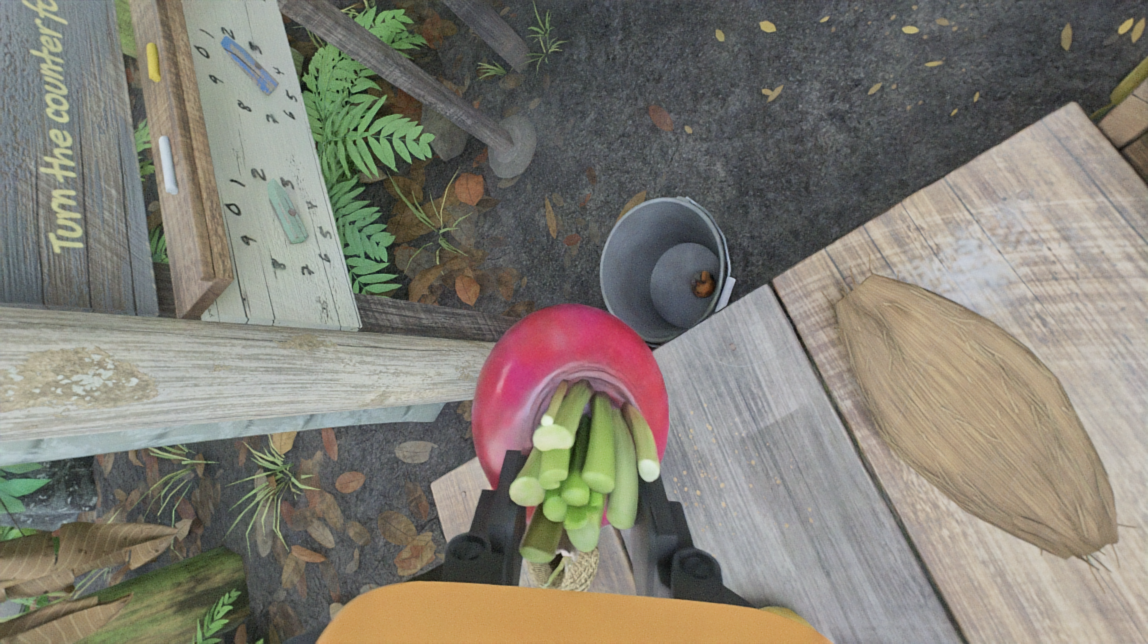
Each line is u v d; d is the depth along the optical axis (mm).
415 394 641
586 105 1477
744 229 1225
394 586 99
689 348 459
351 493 1419
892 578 371
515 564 146
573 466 153
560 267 1475
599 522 157
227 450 1671
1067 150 345
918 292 343
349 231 1240
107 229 457
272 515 1555
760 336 430
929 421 353
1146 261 322
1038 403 318
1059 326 339
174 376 396
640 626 91
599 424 166
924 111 1063
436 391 674
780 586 406
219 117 615
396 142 1136
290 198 652
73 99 486
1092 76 942
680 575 124
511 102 1614
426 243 1567
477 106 1684
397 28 1244
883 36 1112
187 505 1761
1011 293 352
